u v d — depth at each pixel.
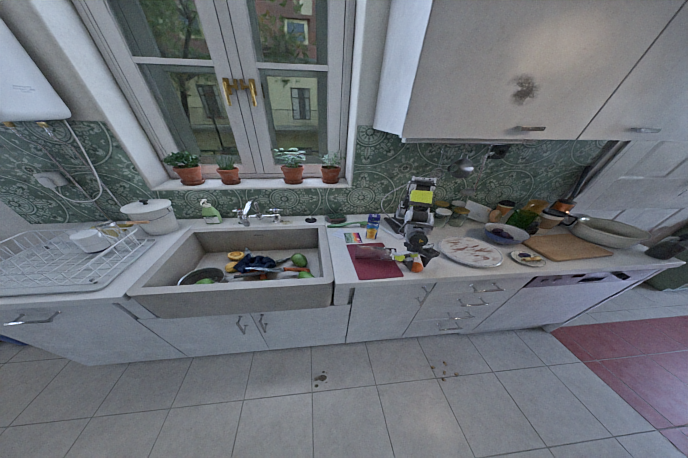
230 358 1.219
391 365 1.203
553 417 1.010
